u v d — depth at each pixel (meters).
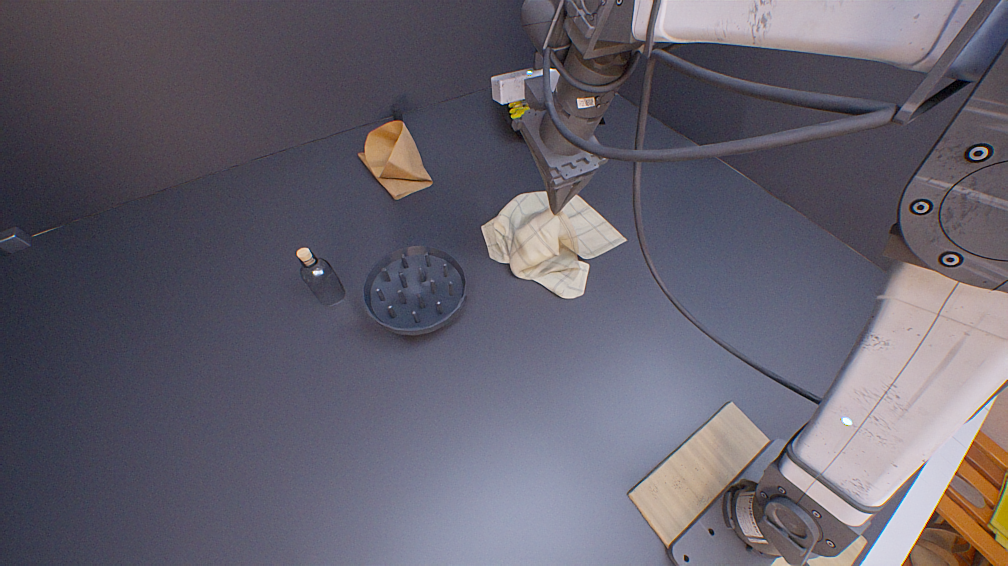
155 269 0.521
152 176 0.592
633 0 0.217
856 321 0.514
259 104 0.608
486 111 0.790
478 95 0.828
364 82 0.681
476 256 0.555
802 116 0.571
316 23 0.569
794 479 0.253
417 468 0.386
